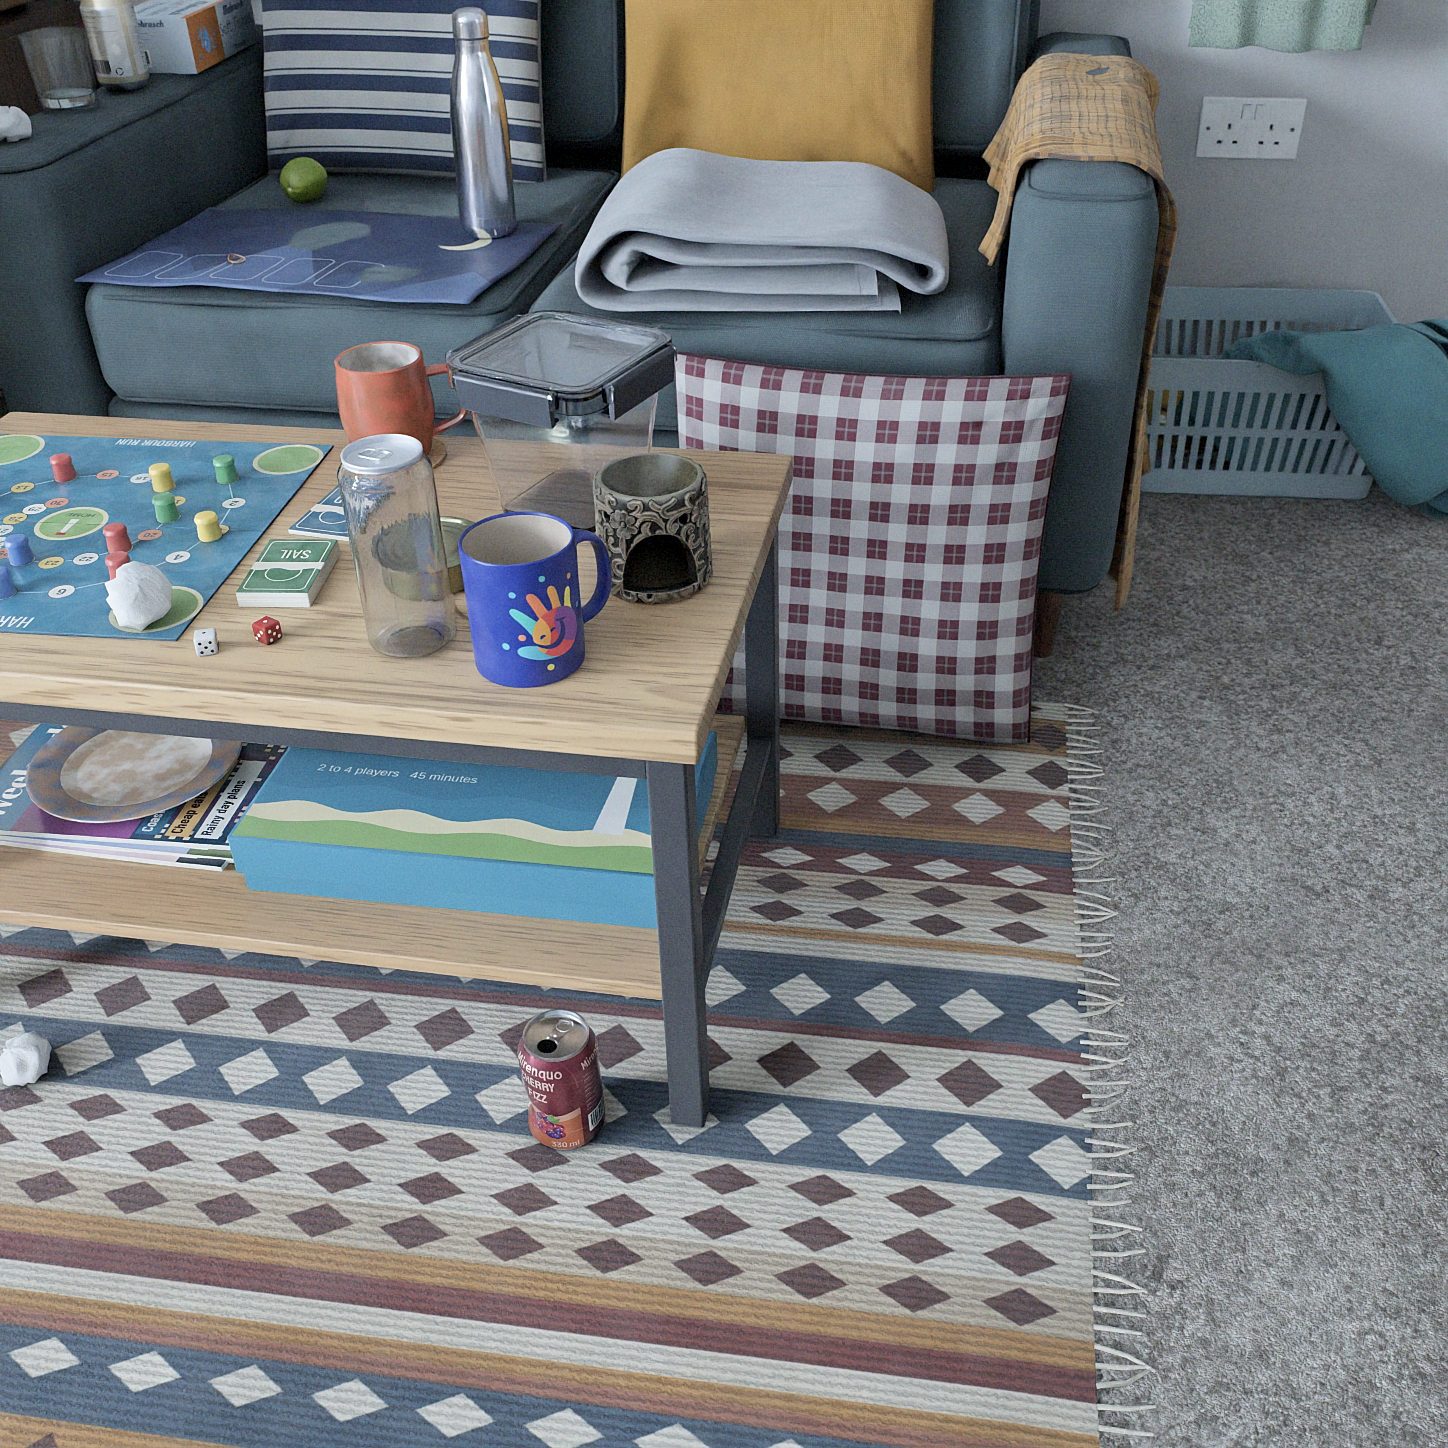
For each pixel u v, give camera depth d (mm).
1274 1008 1387
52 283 1784
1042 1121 1282
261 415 1850
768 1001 1404
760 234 1610
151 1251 1197
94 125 1842
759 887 1536
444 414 1784
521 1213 1218
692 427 1641
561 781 1339
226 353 1780
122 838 1364
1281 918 1485
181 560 1238
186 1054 1369
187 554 1246
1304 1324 1124
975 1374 1093
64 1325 1145
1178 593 2006
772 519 1286
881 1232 1194
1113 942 1464
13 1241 1208
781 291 1632
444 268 1787
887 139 1955
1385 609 1959
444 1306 1150
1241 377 2109
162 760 1449
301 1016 1404
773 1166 1249
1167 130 2257
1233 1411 1070
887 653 1650
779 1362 1105
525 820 1294
